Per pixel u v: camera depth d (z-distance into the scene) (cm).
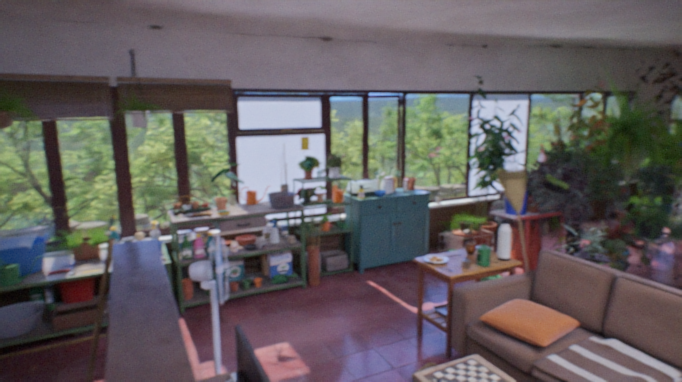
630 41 644.5
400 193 514.2
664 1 405.2
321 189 478.2
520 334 262.6
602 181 482.5
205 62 433.5
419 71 540.7
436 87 555.0
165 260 377.3
